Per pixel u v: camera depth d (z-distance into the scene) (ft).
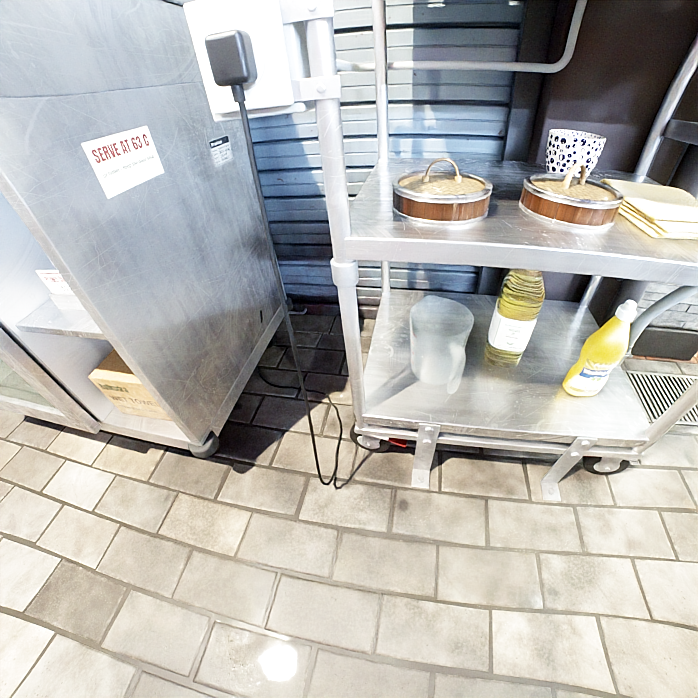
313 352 3.370
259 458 2.482
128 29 1.112
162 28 1.266
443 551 1.912
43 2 0.854
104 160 1.128
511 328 1.930
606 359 1.686
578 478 2.173
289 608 1.714
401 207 1.251
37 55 0.848
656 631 1.453
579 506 2.030
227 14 0.691
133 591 1.773
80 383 1.926
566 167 1.613
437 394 2.050
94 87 1.027
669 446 2.262
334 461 2.435
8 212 1.405
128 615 1.669
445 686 1.398
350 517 2.115
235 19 0.698
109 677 1.453
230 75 0.737
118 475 2.398
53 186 0.953
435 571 1.835
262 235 2.559
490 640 1.535
